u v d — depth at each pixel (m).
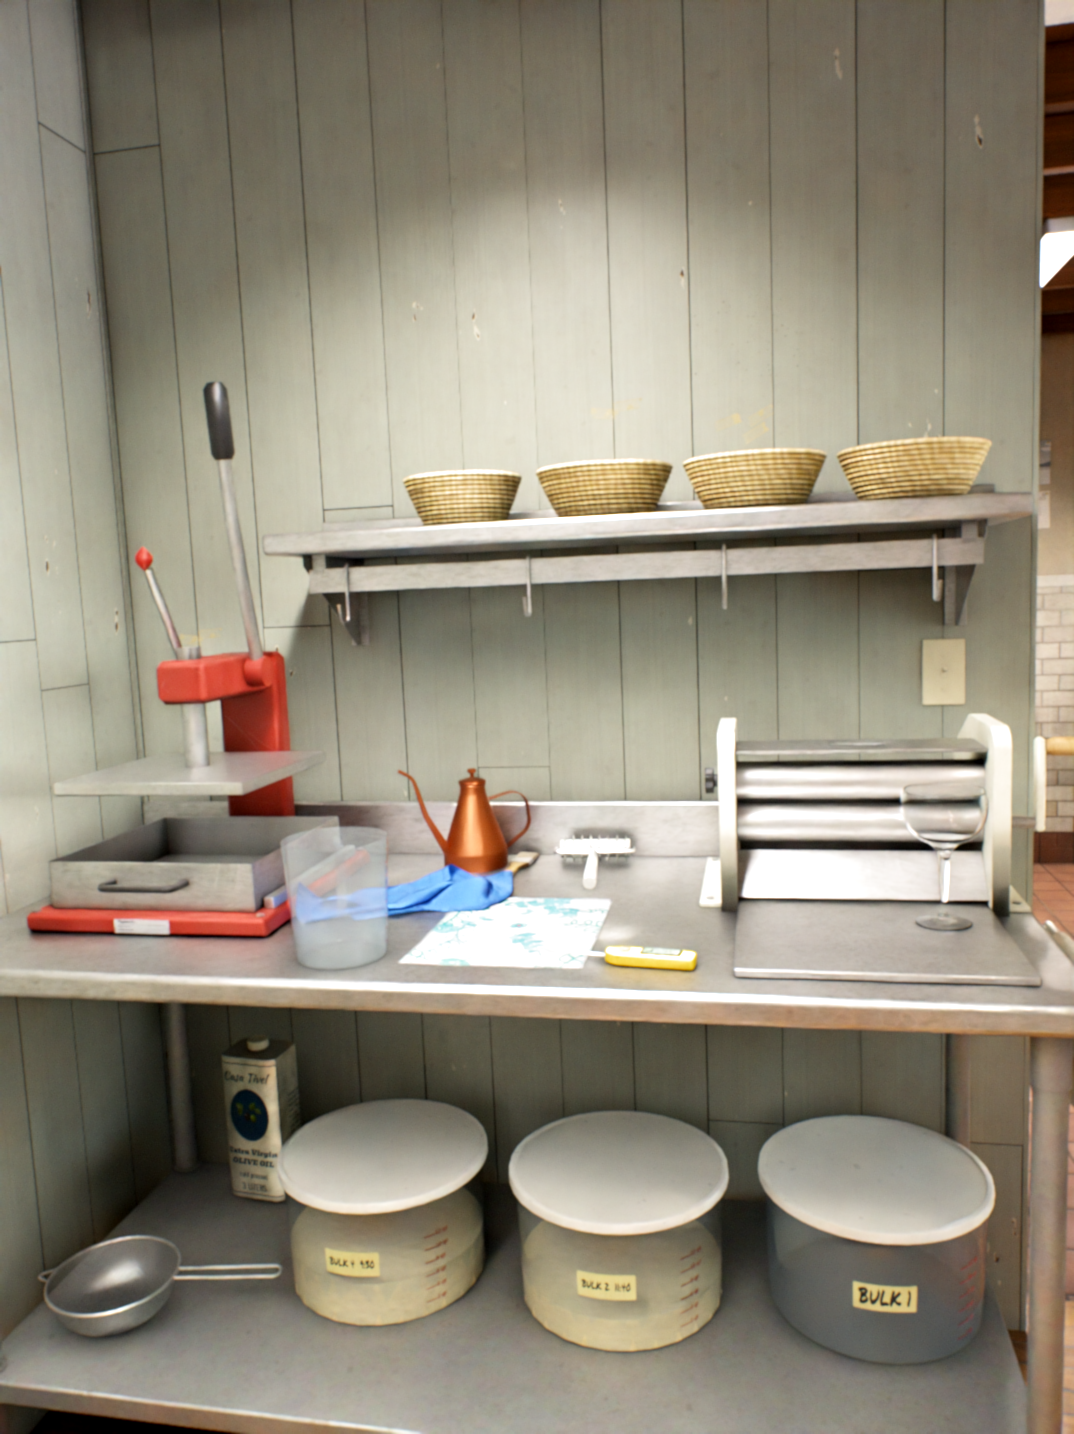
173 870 1.614
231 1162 2.078
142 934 1.613
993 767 1.505
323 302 1.998
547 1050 2.096
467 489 1.759
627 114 1.851
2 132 1.817
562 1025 2.084
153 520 2.122
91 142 2.049
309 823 1.925
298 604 2.083
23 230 1.866
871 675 1.887
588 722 1.998
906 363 1.812
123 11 2.005
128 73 2.018
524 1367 1.587
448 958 1.445
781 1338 1.625
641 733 1.981
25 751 1.849
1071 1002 1.211
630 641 1.964
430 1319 1.702
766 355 1.855
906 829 1.588
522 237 1.912
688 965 1.357
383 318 1.980
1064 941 1.665
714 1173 1.701
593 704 1.992
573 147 1.875
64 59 1.985
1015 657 1.836
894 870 1.596
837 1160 1.724
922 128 1.762
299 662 2.098
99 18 2.016
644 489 1.726
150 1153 2.205
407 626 2.045
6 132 1.827
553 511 1.950
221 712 1.968
